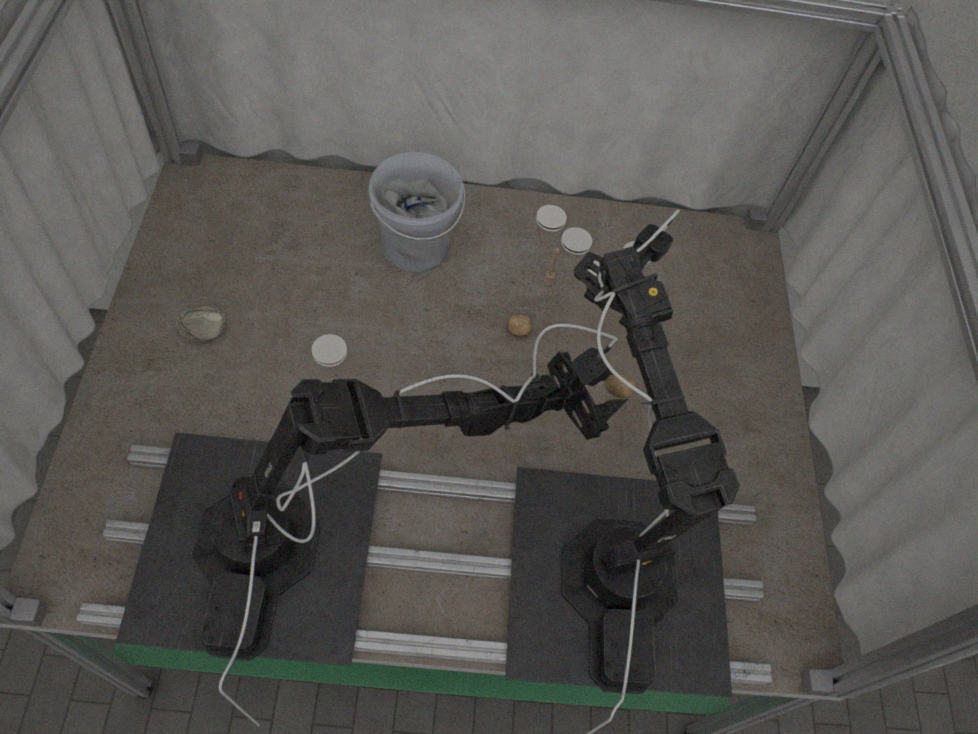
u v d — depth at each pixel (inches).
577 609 54.45
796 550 60.09
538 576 55.72
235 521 49.97
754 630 56.68
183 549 54.21
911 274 54.41
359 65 66.04
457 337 66.79
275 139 74.37
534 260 71.74
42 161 53.57
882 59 60.89
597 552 53.64
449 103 69.10
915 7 59.08
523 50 63.56
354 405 44.90
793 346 69.74
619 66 64.32
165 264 67.65
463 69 65.63
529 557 56.35
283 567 53.93
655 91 65.88
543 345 67.22
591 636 53.61
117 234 67.20
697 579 56.71
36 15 47.62
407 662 53.32
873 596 54.12
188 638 51.33
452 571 55.90
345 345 64.76
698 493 40.79
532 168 75.53
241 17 62.79
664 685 52.78
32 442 57.10
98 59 59.17
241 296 66.76
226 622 50.05
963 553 45.76
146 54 63.26
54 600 53.01
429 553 56.03
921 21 60.01
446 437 62.04
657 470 41.31
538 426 63.31
